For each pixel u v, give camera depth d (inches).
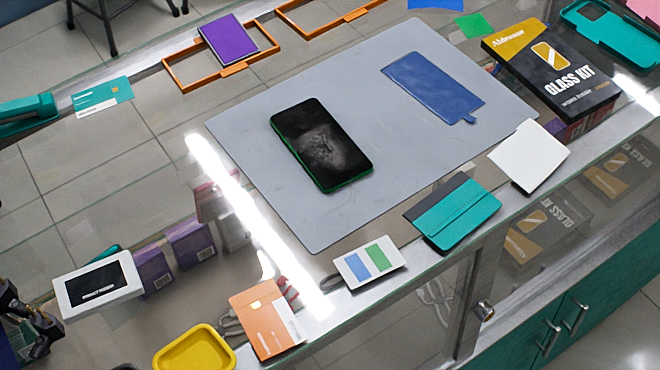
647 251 56.88
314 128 35.32
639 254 55.63
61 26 102.48
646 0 41.61
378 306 30.70
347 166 33.74
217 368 27.93
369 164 33.76
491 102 36.39
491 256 34.83
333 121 35.55
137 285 29.99
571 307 52.95
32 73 96.15
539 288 47.01
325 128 35.28
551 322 52.20
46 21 103.56
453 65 38.24
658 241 57.07
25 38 101.31
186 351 28.44
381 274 30.47
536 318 48.47
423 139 35.00
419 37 39.80
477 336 43.01
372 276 30.42
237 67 38.46
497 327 46.50
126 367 27.61
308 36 39.93
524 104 36.22
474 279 35.92
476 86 37.17
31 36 101.58
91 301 29.56
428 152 34.47
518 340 49.68
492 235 33.01
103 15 92.30
